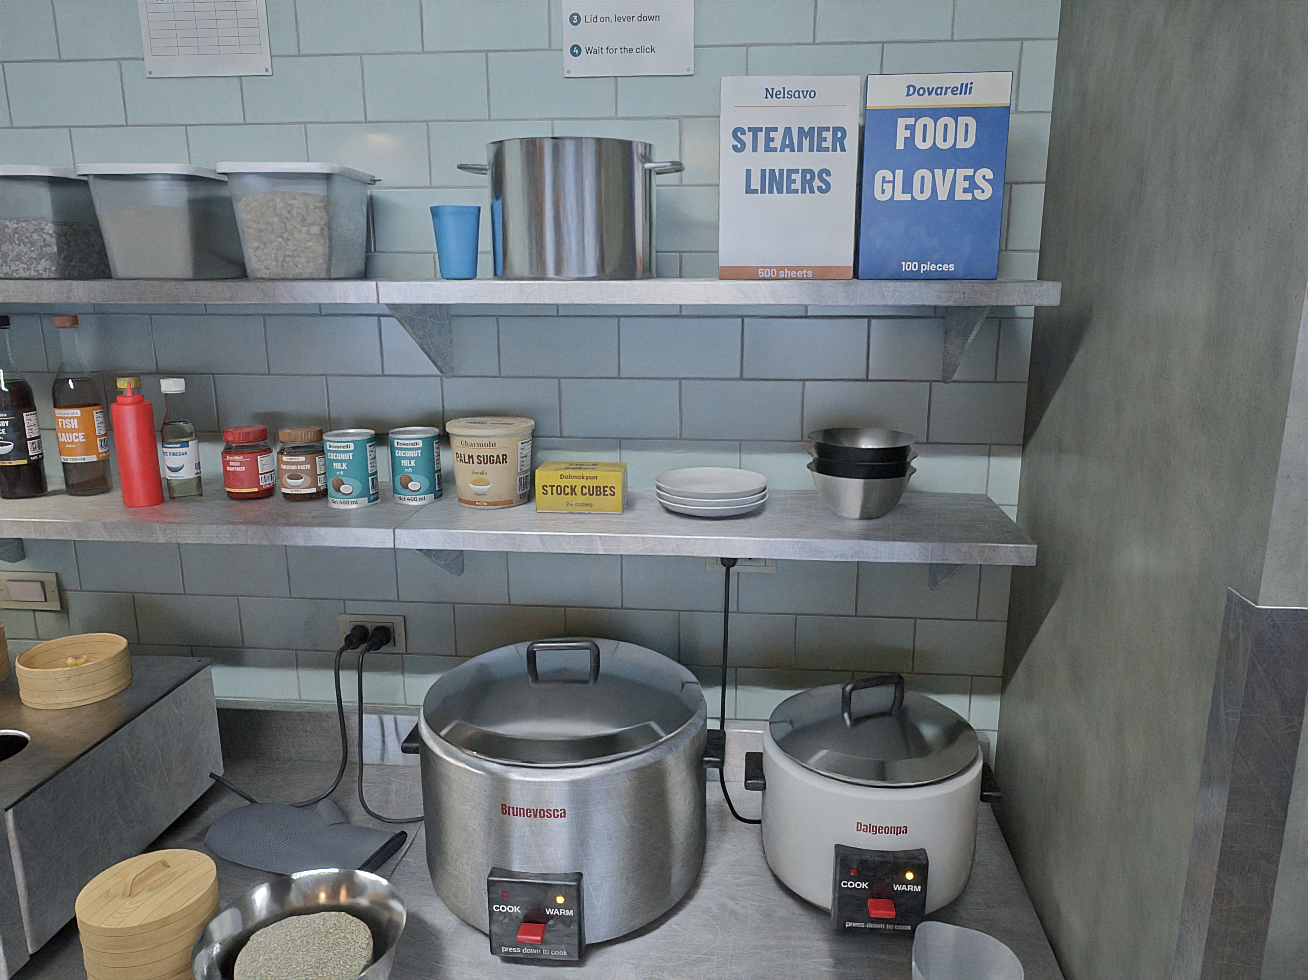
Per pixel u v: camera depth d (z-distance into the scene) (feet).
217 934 3.812
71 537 4.605
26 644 5.900
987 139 4.241
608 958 4.114
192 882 3.834
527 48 4.823
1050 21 4.570
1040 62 4.615
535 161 4.075
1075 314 4.243
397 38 4.872
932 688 5.402
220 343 5.335
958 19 4.606
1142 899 3.391
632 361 5.138
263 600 5.676
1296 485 2.575
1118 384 3.720
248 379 5.368
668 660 4.736
